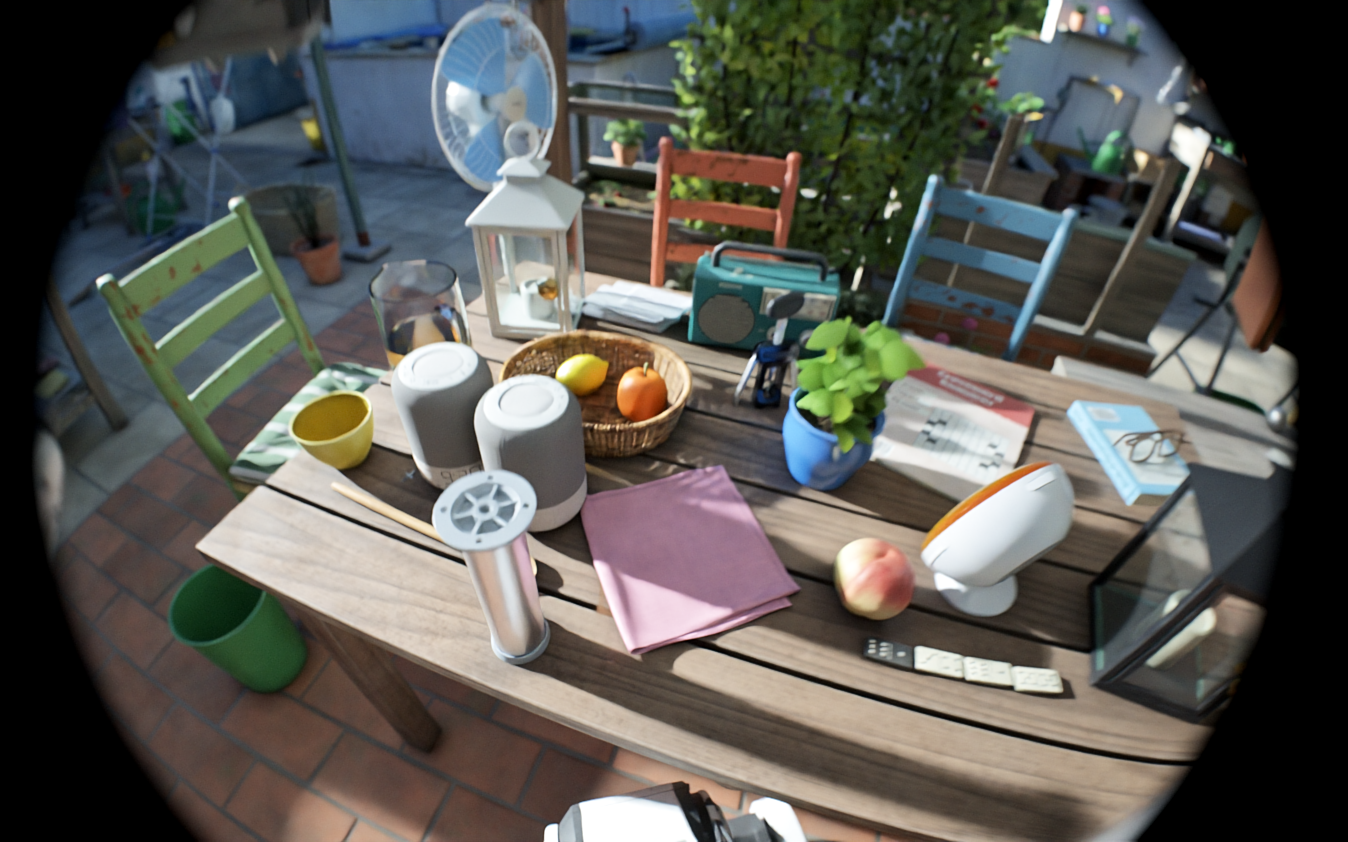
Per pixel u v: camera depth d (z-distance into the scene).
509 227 0.796
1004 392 0.886
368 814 0.976
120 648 1.149
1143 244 1.475
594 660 0.523
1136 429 0.789
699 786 1.065
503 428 0.527
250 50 0.274
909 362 0.535
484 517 0.398
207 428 0.958
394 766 1.052
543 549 0.617
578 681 0.507
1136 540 0.533
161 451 1.670
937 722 0.486
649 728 0.477
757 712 0.492
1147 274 1.586
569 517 0.622
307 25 0.273
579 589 0.581
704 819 0.538
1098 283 1.667
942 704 0.500
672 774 1.081
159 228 3.024
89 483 1.534
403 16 4.354
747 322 0.889
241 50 0.270
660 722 0.482
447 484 0.644
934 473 0.728
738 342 0.920
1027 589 0.599
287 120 5.185
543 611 0.559
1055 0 3.367
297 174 3.815
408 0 4.341
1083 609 0.579
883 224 1.665
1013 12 4.557
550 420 0.536
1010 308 1.349
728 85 1.545
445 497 0.408
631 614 0.552
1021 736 0.483
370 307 2.391
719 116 1.611
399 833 0.958
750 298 0.863
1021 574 0.615
